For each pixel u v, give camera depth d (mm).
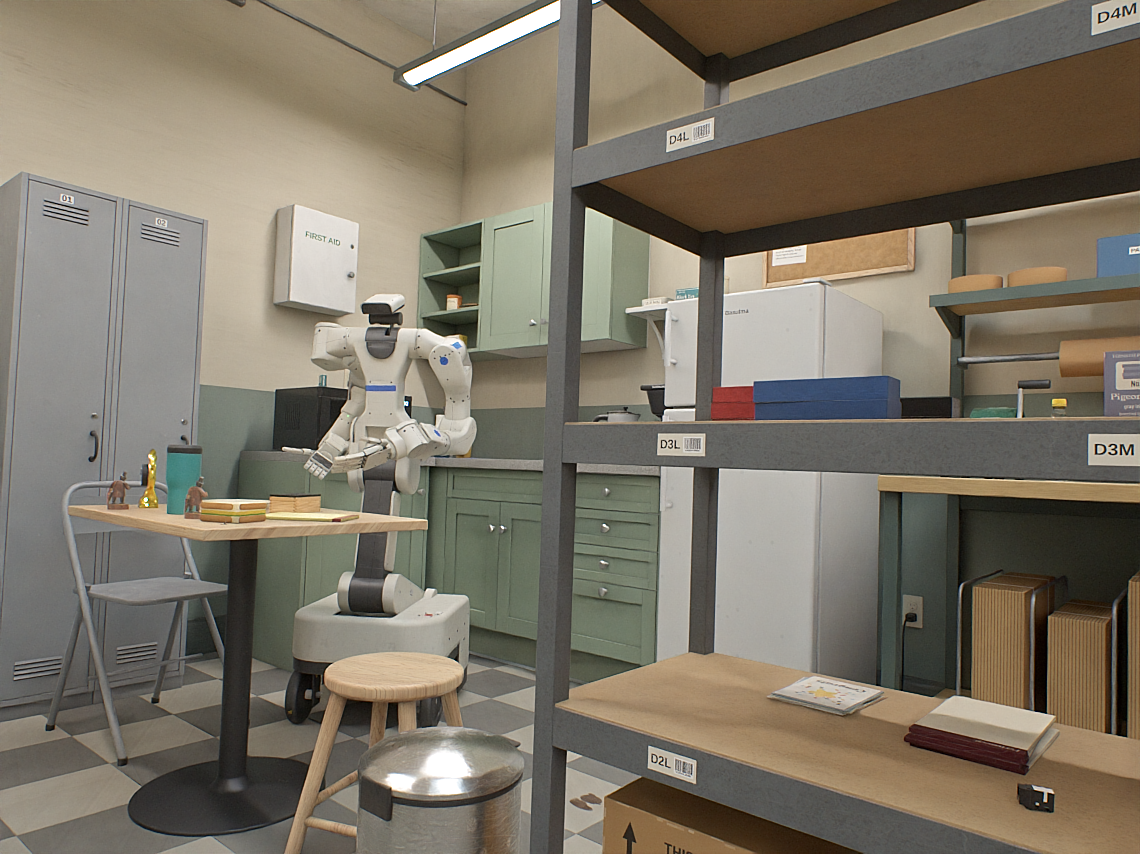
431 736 1295
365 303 2641
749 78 3451
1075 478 714
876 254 3033
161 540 2891
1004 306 2606
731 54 1476
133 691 2827
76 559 2419
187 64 3426
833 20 1354
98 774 2145
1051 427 729
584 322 3596
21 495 2554
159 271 2885
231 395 3579
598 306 3537
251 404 3653
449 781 1163
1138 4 702
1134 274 2239
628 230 3602
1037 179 1147
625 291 3584
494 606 3460
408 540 3641
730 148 1085
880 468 827
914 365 2935
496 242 4004
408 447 2369
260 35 3686
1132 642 1932
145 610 2848
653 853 1072
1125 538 2490
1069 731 1060
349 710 2760
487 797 1175
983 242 2804
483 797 1170
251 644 2069
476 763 1213
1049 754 968
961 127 995
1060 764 935
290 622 3238
